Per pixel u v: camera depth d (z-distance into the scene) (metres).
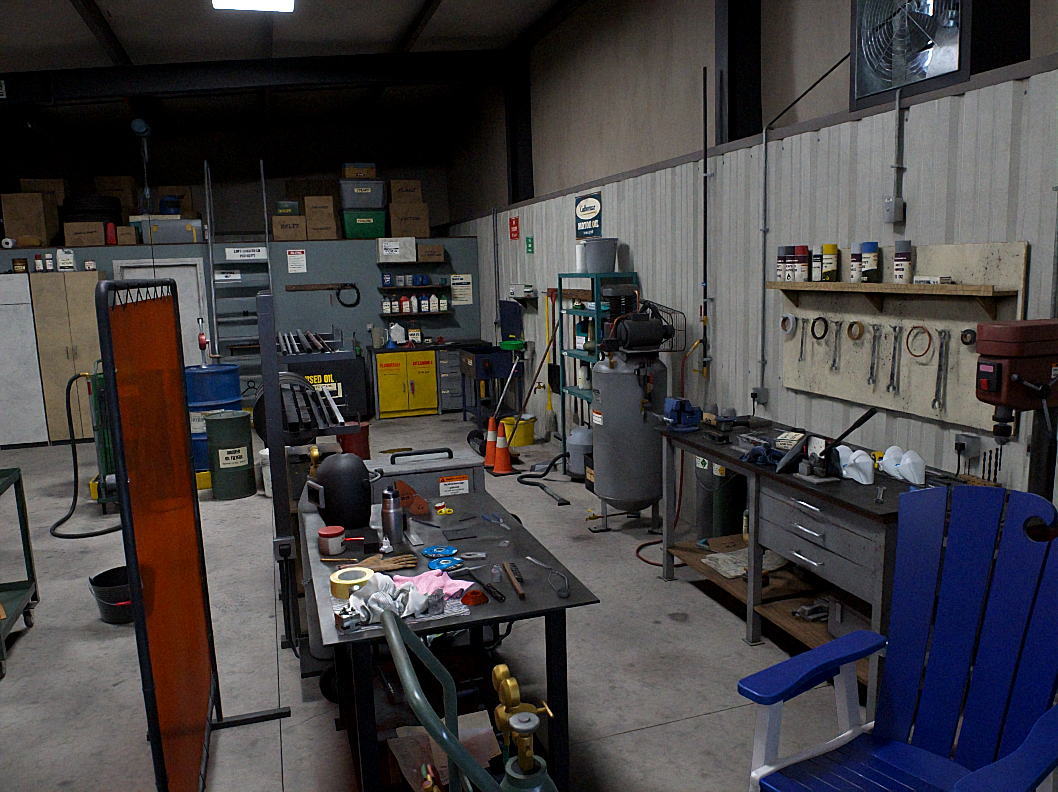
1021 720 1.773
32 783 2.885
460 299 10.700
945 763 1.893
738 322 4.886
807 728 3.124
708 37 5.490
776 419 4.623
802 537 3.437
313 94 10.857
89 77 7.726
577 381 7.561
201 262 9.629
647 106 6.423
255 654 3.885
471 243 10.638
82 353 8.939
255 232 12.565
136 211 10.709
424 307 10.344
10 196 9.203
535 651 3.847
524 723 1.540
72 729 3.244
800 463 3.420
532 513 6.022
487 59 8.909
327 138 12.799
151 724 1.794
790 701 3.325
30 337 8.749
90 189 11.837
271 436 3.785
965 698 3.284
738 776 2.845
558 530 5.615
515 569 2.469
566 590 2.317
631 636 3.972
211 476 6.653
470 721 2.781
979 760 1.847
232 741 3.149
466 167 12.115
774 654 3.734
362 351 10.027
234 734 3.198
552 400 8.294
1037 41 3.175
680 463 5.744
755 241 4.646
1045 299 2.909
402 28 8.250
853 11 3.716
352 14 7.440
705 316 5.156
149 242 9.468
